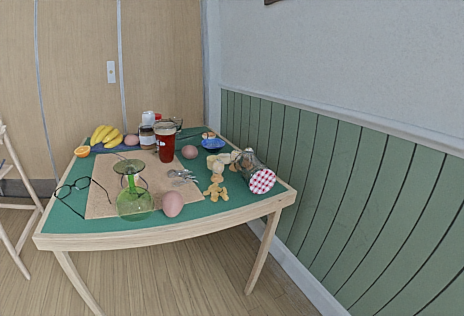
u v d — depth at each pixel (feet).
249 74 3.694
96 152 2.813
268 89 3.160
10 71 3.872
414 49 0.901
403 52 1.018
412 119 0.964
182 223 1.414
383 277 0.795
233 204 1.596
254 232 3.415
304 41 2.274
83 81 4.346
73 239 1.187
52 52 4.069
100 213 1.497
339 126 1.814
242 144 4.064
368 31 1.359
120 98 4.606
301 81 2.414
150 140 2.846
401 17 0.967
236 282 2.339
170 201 1.480
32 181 4.369
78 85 4.333
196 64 4.891
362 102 1.526
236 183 1.923
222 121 4.996
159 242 1.351
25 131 4.169
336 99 1.867
